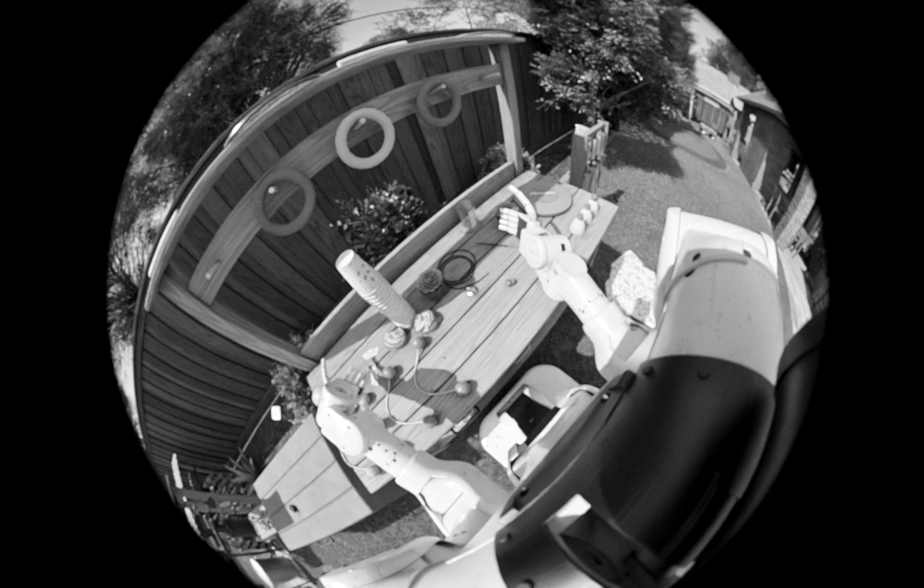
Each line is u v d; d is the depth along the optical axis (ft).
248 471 2.748
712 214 4.576
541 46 4.369
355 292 2.334
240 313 3.190
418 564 0.215
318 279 4.851
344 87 2.512
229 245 0.947
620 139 8.578
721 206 4.699
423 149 5.031
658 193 5.749
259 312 3.673
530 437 1.288
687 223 0.377
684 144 7.840
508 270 2.361
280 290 4.041
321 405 1.090
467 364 1.933
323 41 7.219
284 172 0.976
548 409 1.574
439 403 1.790
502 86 1.990
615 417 0.220
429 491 0.868
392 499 2.175
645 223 5.279
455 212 2.857
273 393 4.772
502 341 1.974
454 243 2.752
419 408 1.824
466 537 0.474
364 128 1.369
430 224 2.655
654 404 0.166
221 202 1.882
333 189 3.908
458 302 2.293
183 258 1.410
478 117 5.471
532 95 6.171
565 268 1.379
